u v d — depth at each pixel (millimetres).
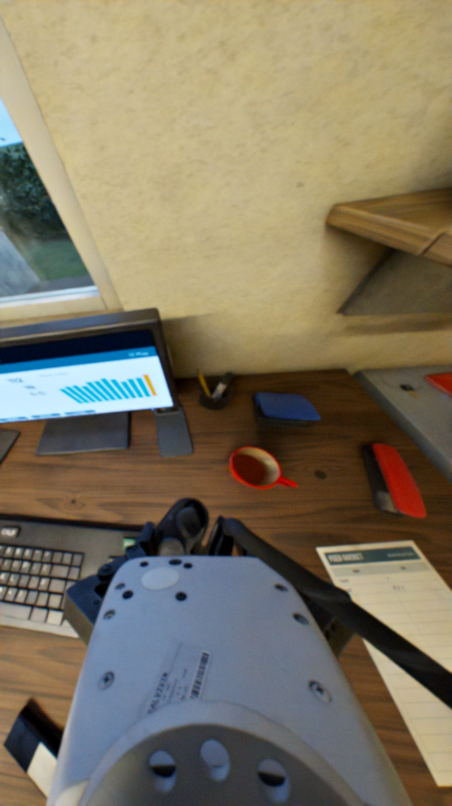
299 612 90
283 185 227
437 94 174
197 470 447
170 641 78
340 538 344
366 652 267
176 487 430
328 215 248
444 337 463
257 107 180
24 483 479
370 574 311
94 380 323
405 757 220
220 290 351
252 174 219
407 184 226
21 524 409
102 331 225
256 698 61
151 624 86
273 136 195
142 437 519
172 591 102
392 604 290
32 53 158
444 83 169
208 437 495
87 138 196
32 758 241
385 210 196
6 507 448
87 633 104
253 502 394
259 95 174
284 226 263
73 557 363
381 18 145
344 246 285
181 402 576
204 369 595
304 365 574
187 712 51
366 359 546
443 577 301
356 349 505
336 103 178
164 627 84
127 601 100
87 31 150
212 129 191
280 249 289
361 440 444
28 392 347
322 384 555
